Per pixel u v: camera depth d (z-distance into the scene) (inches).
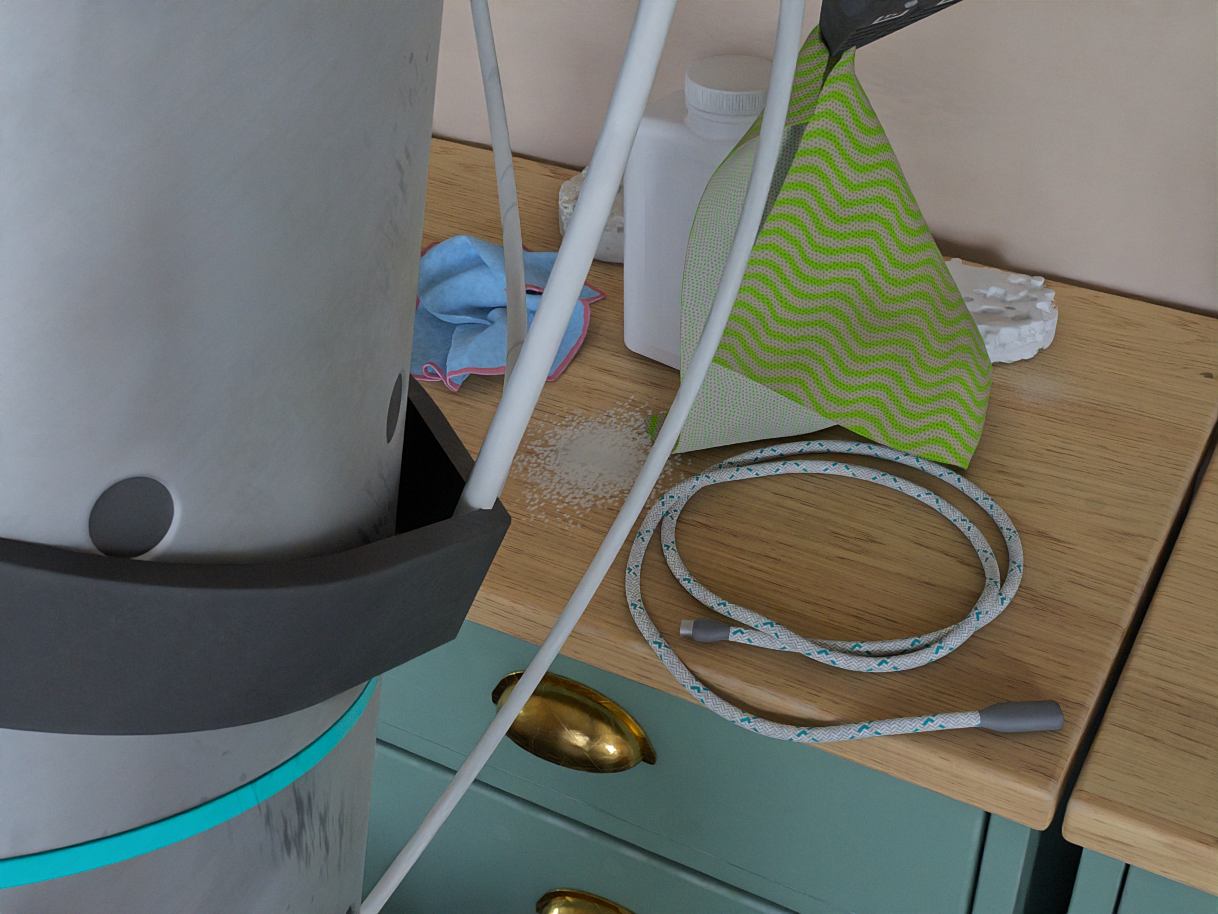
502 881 39.35
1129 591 32.02
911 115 42.81
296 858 6.96
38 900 5.98
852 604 31.75
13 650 5.38
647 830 35.76
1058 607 31.63
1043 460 35.72
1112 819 27.24
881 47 42.22
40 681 5.48
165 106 5.08
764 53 43.97
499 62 48.42
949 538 33.45
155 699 5.77
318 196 5.70
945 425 34.73
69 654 5.48
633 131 6.95
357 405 6.36
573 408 37.56
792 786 32.43
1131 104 39.80
